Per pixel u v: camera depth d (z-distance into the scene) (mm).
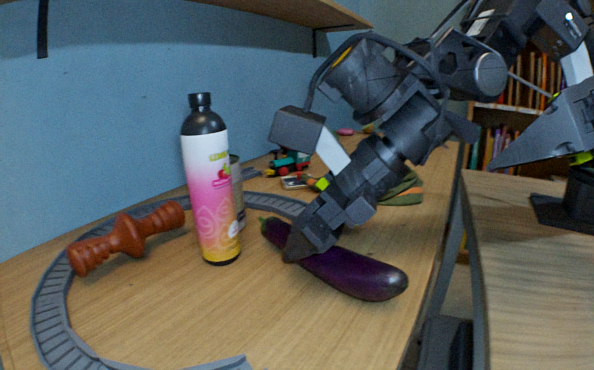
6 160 295
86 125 414
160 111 543
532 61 761
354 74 219
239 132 757
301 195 542
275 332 235
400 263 323
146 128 522
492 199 435
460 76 210
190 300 273
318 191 545
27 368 143
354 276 251
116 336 215
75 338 189
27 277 272
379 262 255
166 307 261
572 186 324
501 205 409
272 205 474
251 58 739
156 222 360
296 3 626
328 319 248
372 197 271
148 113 520
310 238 212
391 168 253
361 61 211
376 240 377
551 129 126
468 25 251
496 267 264
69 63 360
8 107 282
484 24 223
